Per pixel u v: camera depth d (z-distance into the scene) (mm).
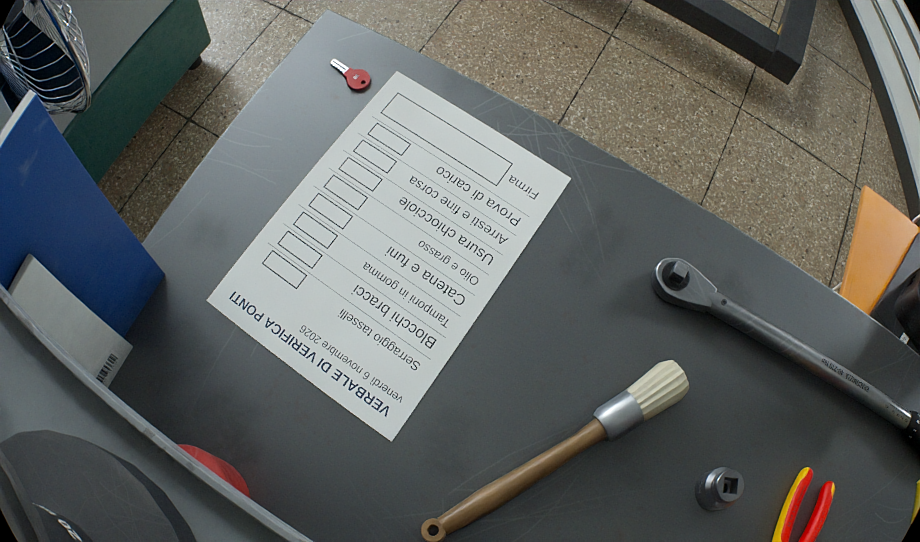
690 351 647
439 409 616
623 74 1830
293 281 648
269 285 645
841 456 616
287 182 684
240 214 670
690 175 1733
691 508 595
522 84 1796
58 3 1101
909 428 602
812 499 600
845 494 602
